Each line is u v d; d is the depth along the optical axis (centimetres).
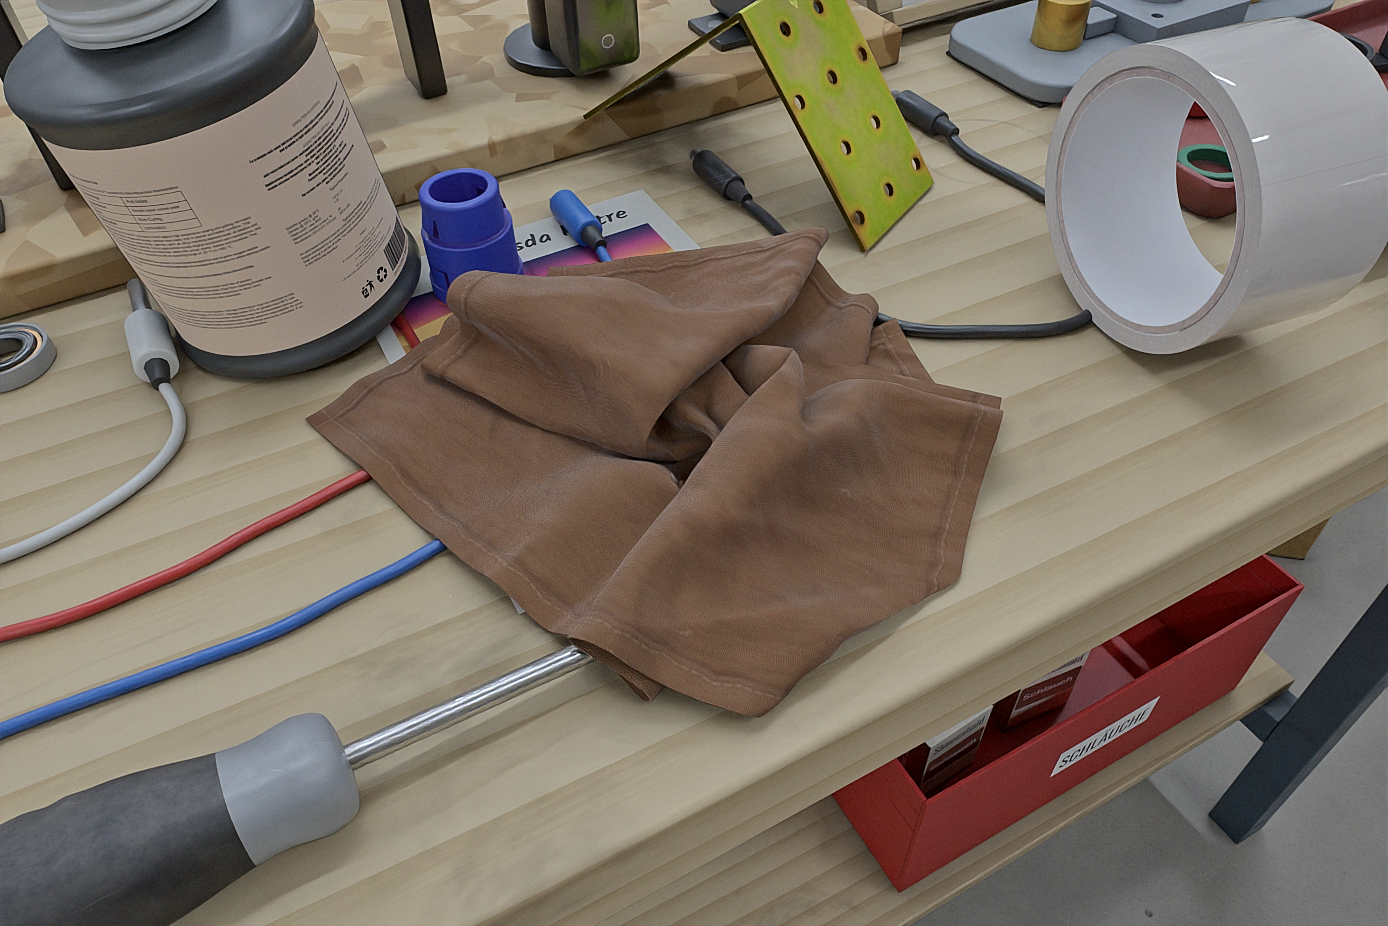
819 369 32.1
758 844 87.2
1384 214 27.8
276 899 21.6
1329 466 29.6
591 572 27.1
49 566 28.3
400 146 41.3
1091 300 34.1
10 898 18.8
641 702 24.7
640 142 44.6
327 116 30.0
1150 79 31.1
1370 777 112.6
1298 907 103.0
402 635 26.3
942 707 26.2
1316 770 113.4
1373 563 133.6
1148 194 35.1
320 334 32.8
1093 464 29.9
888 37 48.0
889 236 38.8
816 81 36.9
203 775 21.0
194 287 30.6
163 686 25.4
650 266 36.7
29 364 33.8
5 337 34.8
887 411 28.7
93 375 34.3
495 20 50.2
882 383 28.9
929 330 34.0
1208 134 43.0
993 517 28.6
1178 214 35.5
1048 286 36.2
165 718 24.8
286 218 29.8
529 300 30.6
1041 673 28.3
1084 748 82.5
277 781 20.9
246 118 27.6
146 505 29.9
